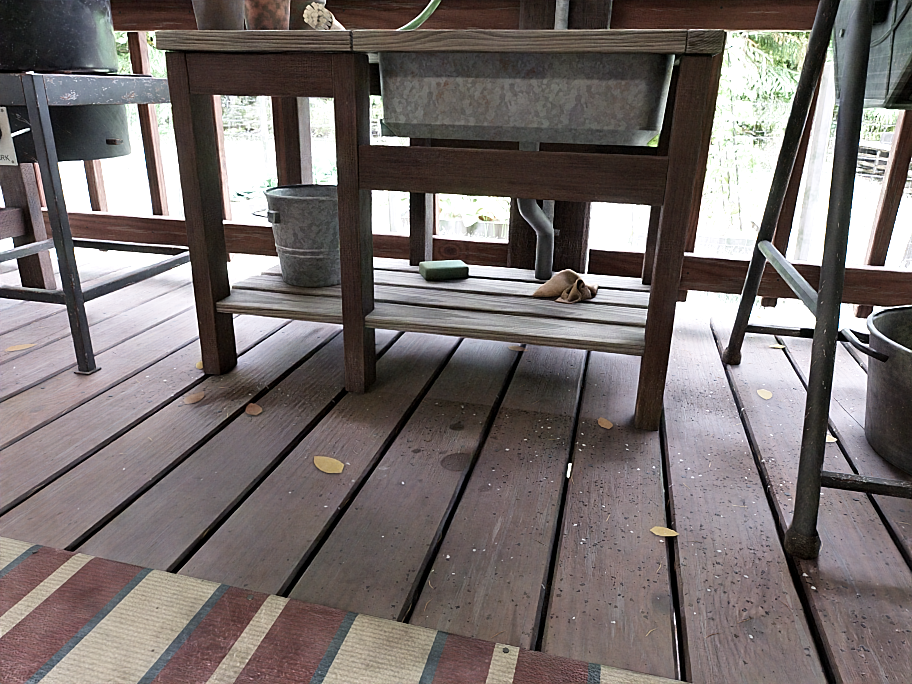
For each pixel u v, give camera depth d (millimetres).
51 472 993
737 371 1406
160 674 649
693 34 923
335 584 780
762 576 807
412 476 1001
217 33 1088
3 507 911
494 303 1317
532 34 973
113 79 1315
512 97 1065
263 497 943
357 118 1094
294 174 1581
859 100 829
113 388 1272
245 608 733
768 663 683
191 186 1205
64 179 10170
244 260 5849
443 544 854
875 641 714
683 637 719
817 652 700
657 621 735
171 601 741
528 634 714
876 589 790
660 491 975
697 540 870
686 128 975
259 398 1262
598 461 1051
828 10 985
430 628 719
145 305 1751
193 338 1532
